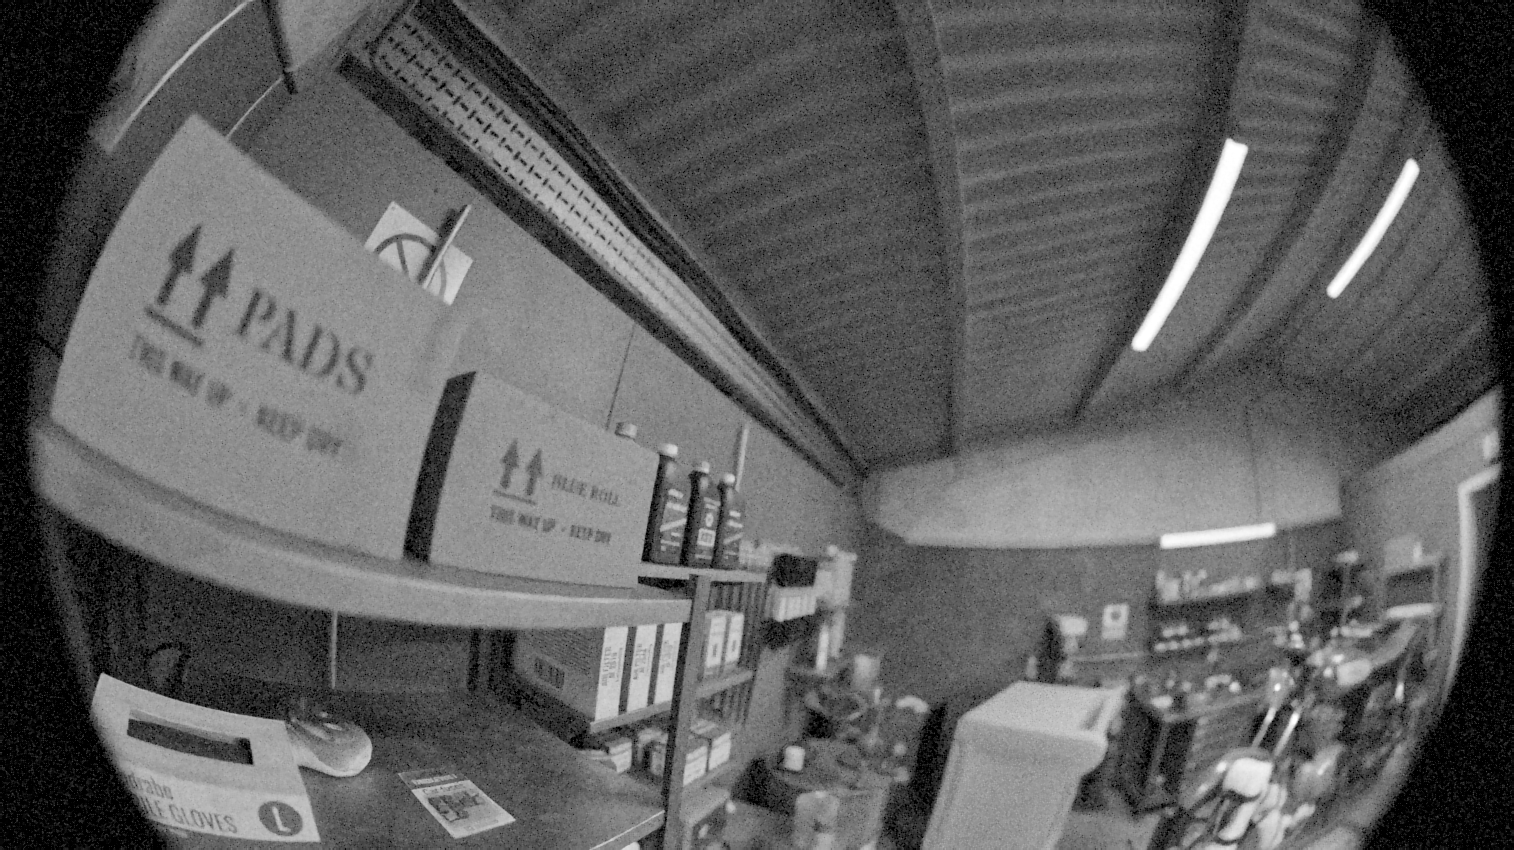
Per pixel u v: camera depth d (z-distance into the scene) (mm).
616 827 315
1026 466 3216
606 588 423
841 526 2745
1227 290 1578
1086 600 2619
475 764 341
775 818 1143
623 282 956
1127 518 2681
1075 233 1359
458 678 558
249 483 121
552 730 726
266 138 220
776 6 680
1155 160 965
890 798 2062
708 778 803
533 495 360
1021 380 2621
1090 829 1368
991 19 672
